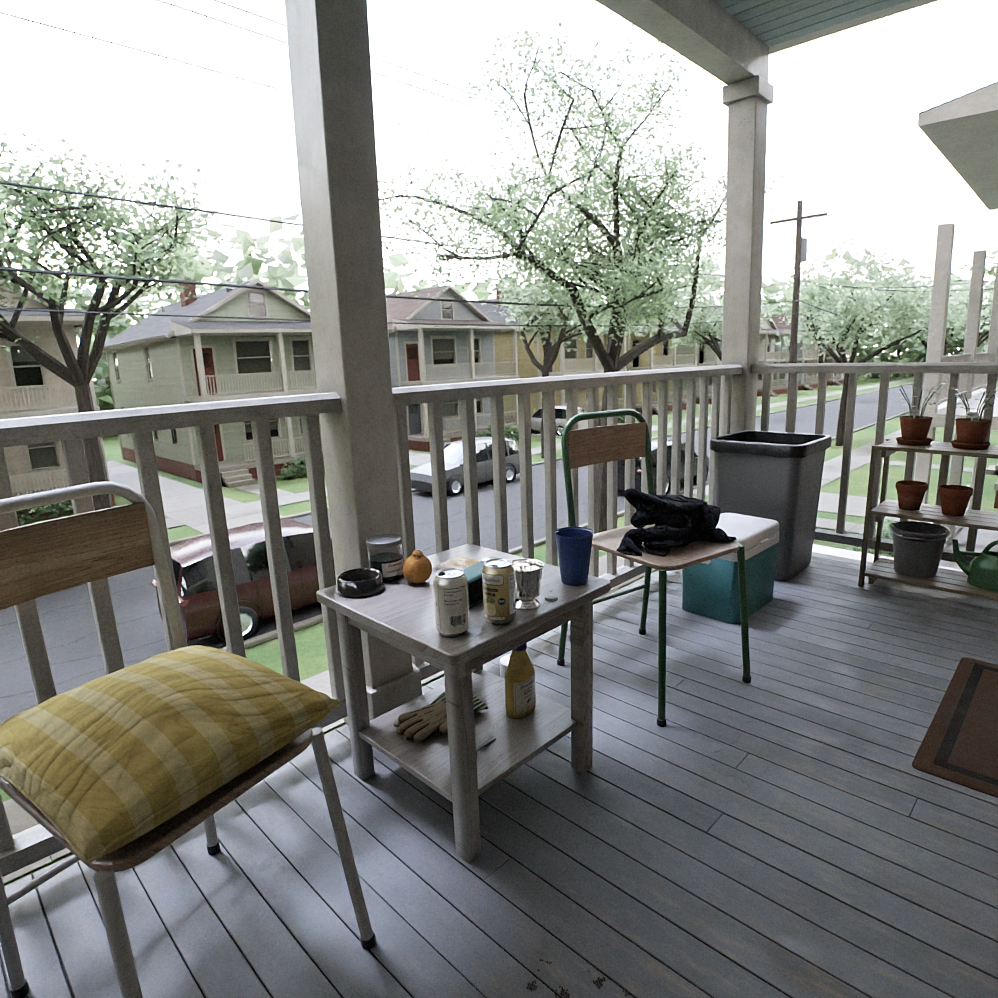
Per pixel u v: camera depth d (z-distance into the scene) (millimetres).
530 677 1535
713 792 1443
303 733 963
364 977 1023
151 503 1259
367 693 1658
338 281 1435
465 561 1569
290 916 1147
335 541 1657
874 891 1143
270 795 1489
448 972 1029
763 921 1097
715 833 1316
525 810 1413
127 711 823
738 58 2635
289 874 1248
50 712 846
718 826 1336
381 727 1520
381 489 1600
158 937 1102
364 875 1242
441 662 1205
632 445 2086
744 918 1106
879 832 1288
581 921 1119
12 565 943
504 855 1283
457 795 1243
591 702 1514
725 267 3053
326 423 1578
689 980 997
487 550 1715
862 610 2410
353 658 1469
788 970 1001
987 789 1382
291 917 1145
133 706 833
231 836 1356
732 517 2565
